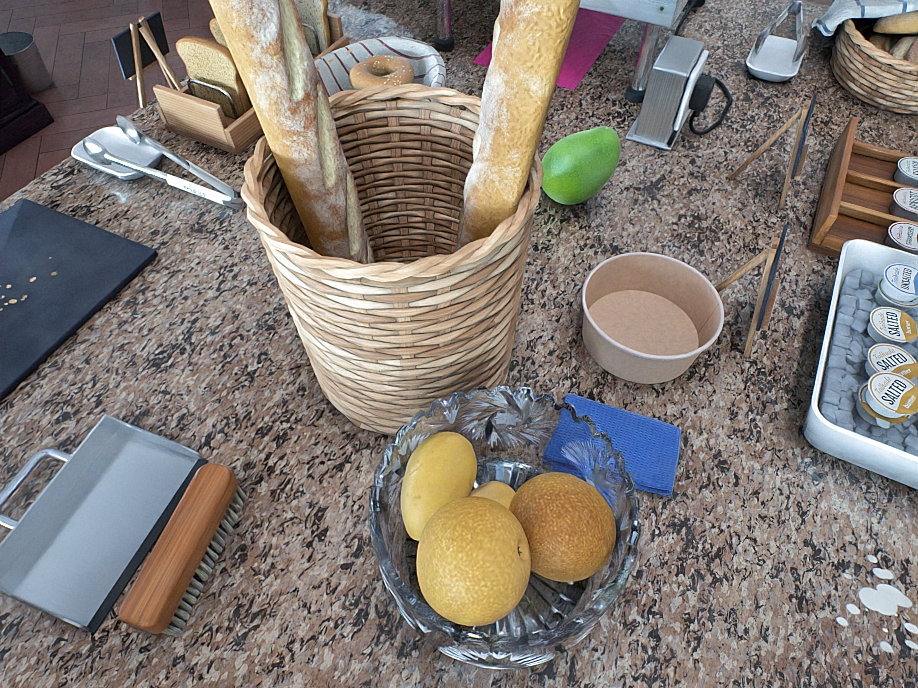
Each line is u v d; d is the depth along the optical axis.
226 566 0.545
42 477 0.597
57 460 0.608
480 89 1.011
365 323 0.464
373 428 0.619
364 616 0.519
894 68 0.914
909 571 0.539
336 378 0.565
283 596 0.529
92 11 3.138
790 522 0.567
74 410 0.643
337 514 0.573
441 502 0.463
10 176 2.330
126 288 0.747
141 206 0.838
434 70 0.915
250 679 0.491
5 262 0.761
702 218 0.818
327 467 0.602
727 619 0.516
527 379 0.664
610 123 0.951
